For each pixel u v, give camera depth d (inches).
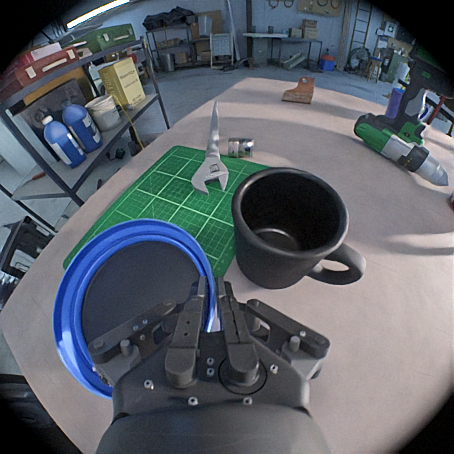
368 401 4.49
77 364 5.09
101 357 2.68
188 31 147.05
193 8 124.72
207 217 9.18
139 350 3.45
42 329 6.54
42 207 59.23
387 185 9.81
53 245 9.19
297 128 13.78
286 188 6.11
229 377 2.49
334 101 17.48
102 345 2.81
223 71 141.15
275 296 6.97
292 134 13.25
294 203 6.55
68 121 26.56
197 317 3.70
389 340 5.49
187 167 11.55
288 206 6.84
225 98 18.51
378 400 4.42
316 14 115.02
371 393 4.62
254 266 5.42
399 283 6.61
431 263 6.83
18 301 7.31
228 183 10.41
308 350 3.16
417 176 10.23
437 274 6.49
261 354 2.99
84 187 52.32
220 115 15.88
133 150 52.57
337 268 7.33
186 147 12.93
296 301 6.79
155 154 13.01
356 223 8.47
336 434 4.09
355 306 6.41
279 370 2.63
